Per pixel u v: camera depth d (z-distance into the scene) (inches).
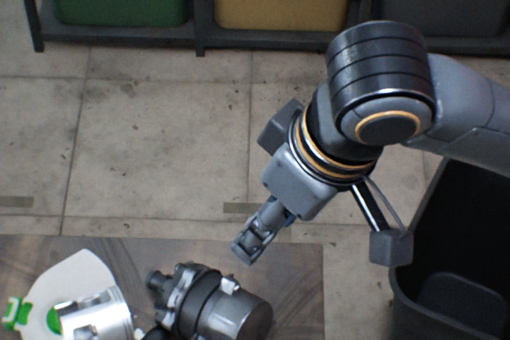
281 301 42.63
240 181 88.07
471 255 79.93
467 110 25.82
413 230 67.54
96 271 42.91
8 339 41.26
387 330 79.54
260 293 42.84
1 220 85.04
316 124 26.97
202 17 92.50
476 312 80.37
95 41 95.36
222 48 97.71
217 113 92.71
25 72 95.25
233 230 84.94
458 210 76.70
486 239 77.82
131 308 42.26
